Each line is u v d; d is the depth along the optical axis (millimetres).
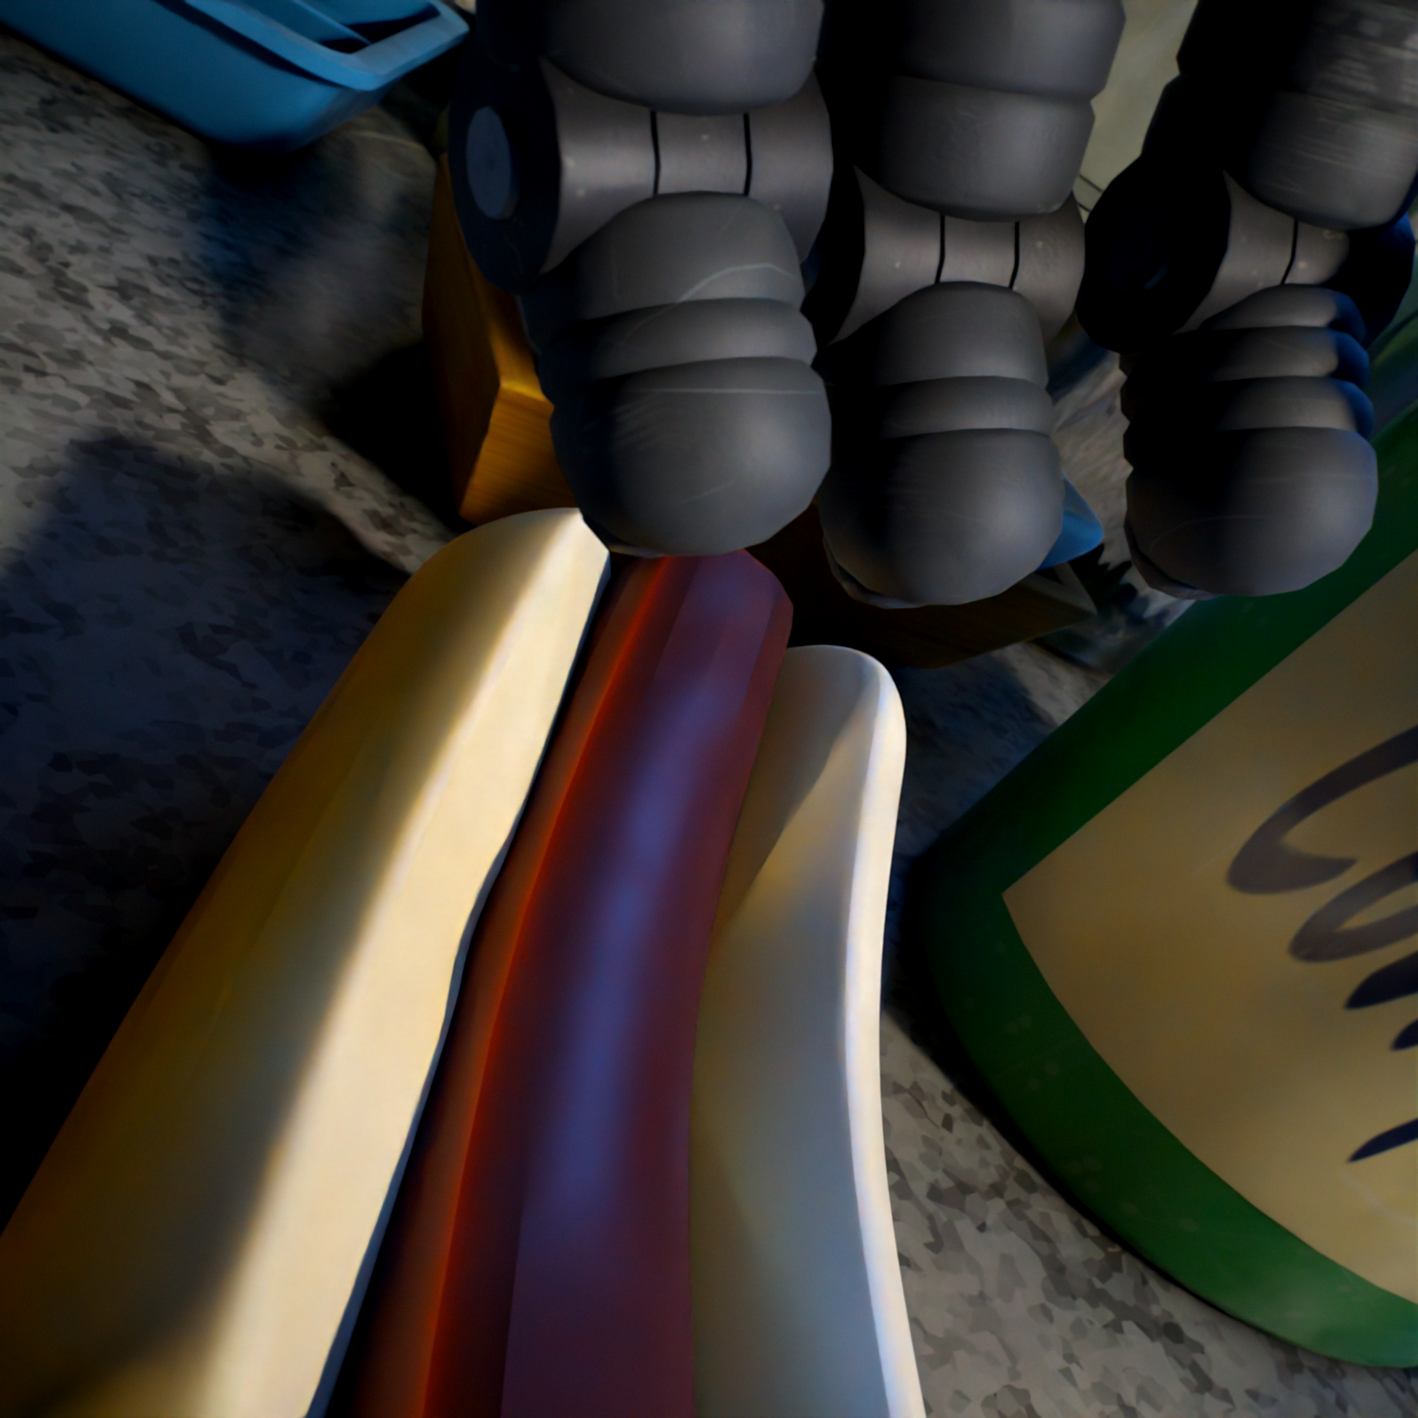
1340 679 164
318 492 224
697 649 156
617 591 166
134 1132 87
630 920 125
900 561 83
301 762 130
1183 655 192
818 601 263
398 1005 104
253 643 187
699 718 150
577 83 65
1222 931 170
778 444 70
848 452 84
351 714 133
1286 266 83
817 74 80
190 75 293
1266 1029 167
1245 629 182
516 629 141
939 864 221
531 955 118
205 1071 90
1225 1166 174
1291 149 79
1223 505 83
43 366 210
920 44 75
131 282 243
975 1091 196
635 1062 112
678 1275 97
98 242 247
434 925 115
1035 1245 179
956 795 261
